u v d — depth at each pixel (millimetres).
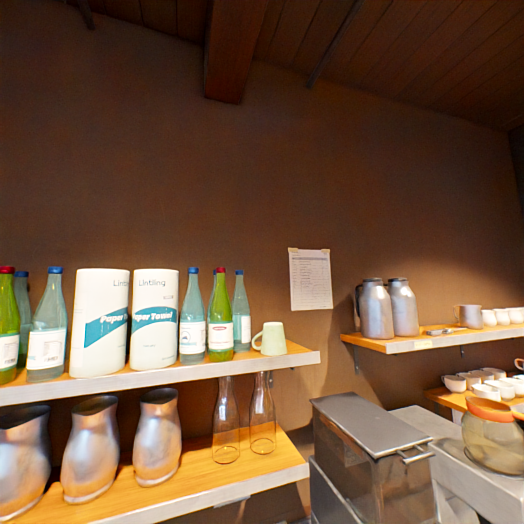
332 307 1120
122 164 923
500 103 1508
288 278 1073
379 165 1340
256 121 1133
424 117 1518
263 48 1129
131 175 927
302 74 1259
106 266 859
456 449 800
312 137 1222
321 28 1049
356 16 1006
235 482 660
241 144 1092
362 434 680
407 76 1298
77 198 860
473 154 1623
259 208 1076
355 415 783
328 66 1228
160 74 1019
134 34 1008
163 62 1031
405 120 1458
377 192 1308
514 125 1719
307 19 1013
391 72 1271
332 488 756
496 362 1414
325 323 1099
